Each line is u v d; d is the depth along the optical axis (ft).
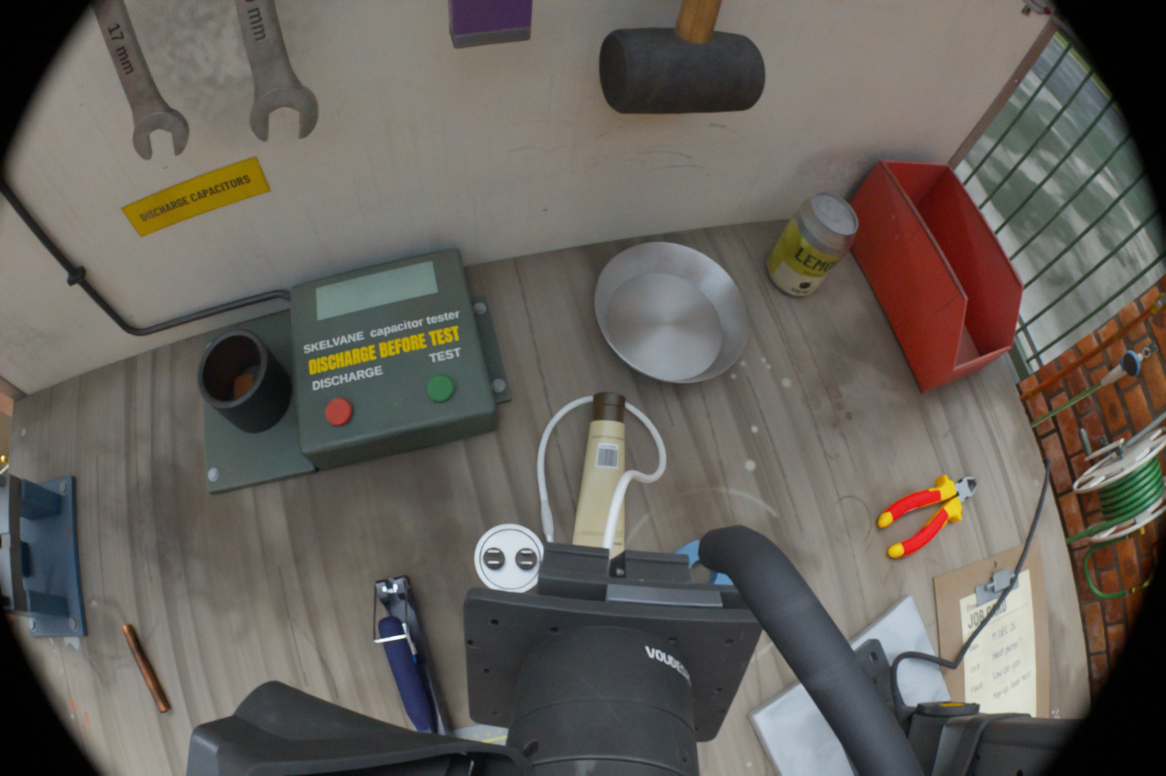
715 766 1.218
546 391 1.612
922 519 1.573
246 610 1.245
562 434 1.565
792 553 1.492
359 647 1.261
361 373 1.388
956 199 1.792
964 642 1.389
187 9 0.643
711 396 1.665
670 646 0.553
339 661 1.236
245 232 1.260
